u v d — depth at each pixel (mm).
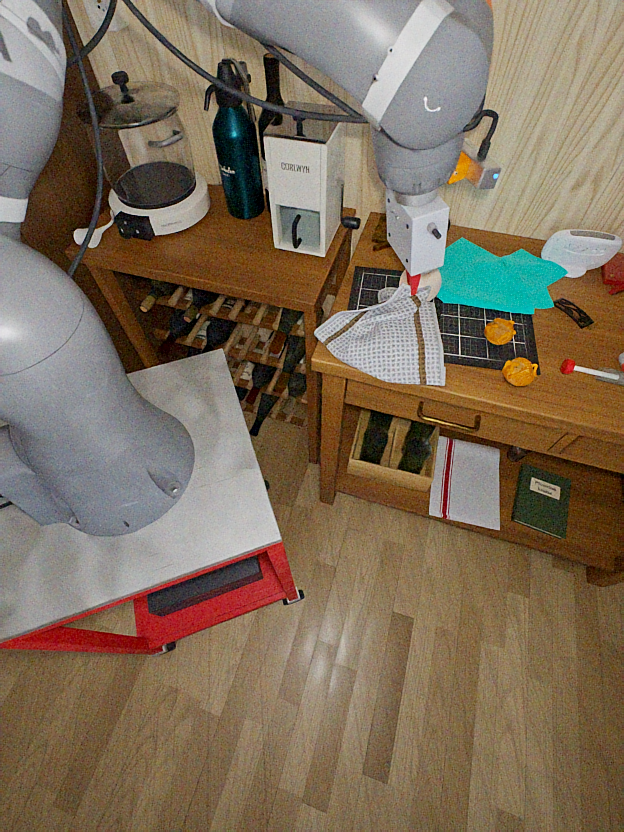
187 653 1230
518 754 1091
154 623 1081
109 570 611
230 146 840
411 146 405
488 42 361
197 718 1144
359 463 1286
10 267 343
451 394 700
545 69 693
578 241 793
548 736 1110
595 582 1290
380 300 806
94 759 1099
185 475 673
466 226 957
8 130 319
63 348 367
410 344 692
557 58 678
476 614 1274
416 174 460
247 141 842
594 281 842
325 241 858
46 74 324
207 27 793
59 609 583
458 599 1298
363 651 1225
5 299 333
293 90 836
